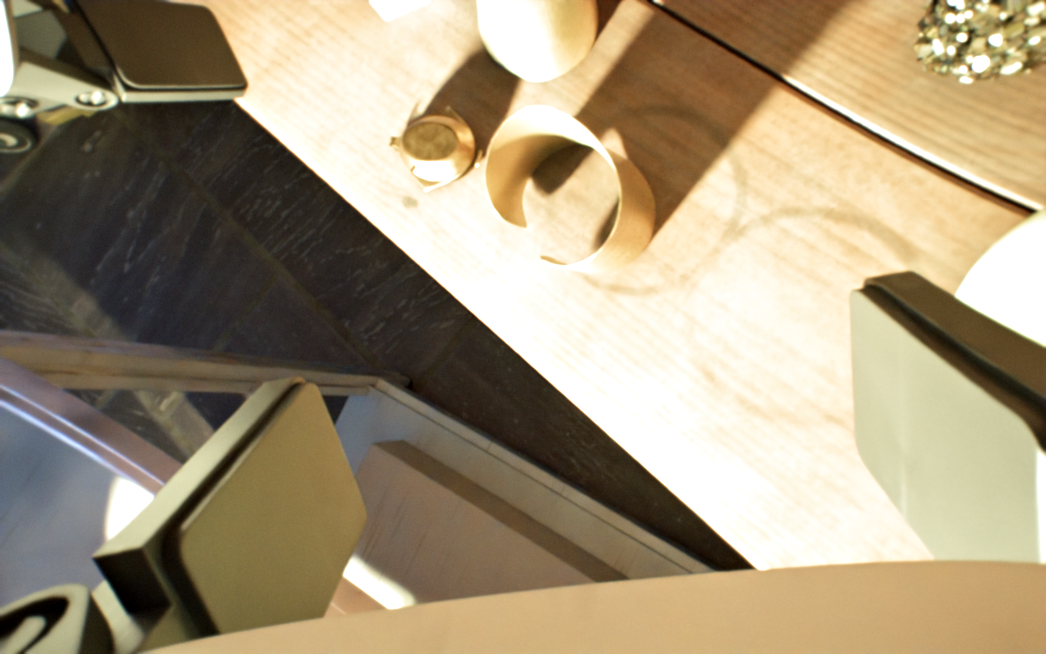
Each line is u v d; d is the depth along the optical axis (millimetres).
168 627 70
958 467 71
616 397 271
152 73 220
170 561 71
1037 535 62
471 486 1004
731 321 260
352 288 1326
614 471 1115
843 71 260
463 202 305
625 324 273
